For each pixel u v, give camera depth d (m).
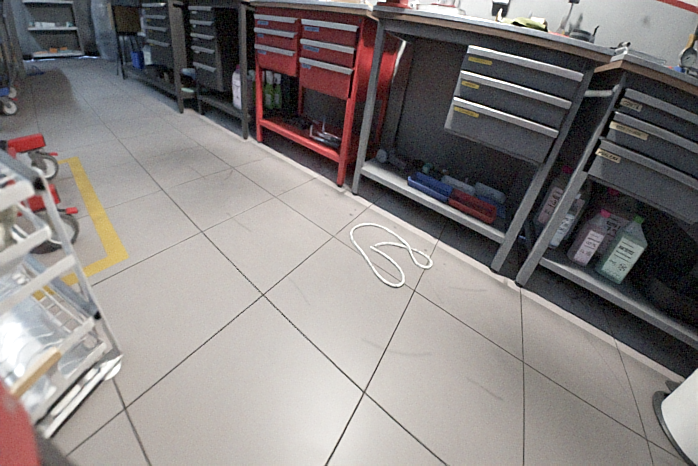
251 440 0.517
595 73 0.918
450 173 1.677
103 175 1.226
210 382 0.592
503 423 0.625
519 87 0.877
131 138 1.660
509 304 1.006
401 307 0.902
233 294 0.816
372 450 0.542
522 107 0.909
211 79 2.045
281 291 0.865
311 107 2.247
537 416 0.647
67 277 0.717
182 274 0.837
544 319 0.964
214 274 0.866
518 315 0.962
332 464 0.510
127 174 1.278
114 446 0.443
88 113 1.929
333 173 1.765
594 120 0.860
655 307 0.852
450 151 1.634
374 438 0.563
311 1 1.290
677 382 0.693
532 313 0.982
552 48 0.781
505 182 1.485
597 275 0.974
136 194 1.150
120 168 1.314
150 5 2.023
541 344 0.858
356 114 1.987
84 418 0.461
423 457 0.544
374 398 0.637
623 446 0.583
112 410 0.491
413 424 0.599
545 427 0.624
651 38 0.910
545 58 0.824
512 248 1.378
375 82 1.250
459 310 0.936
